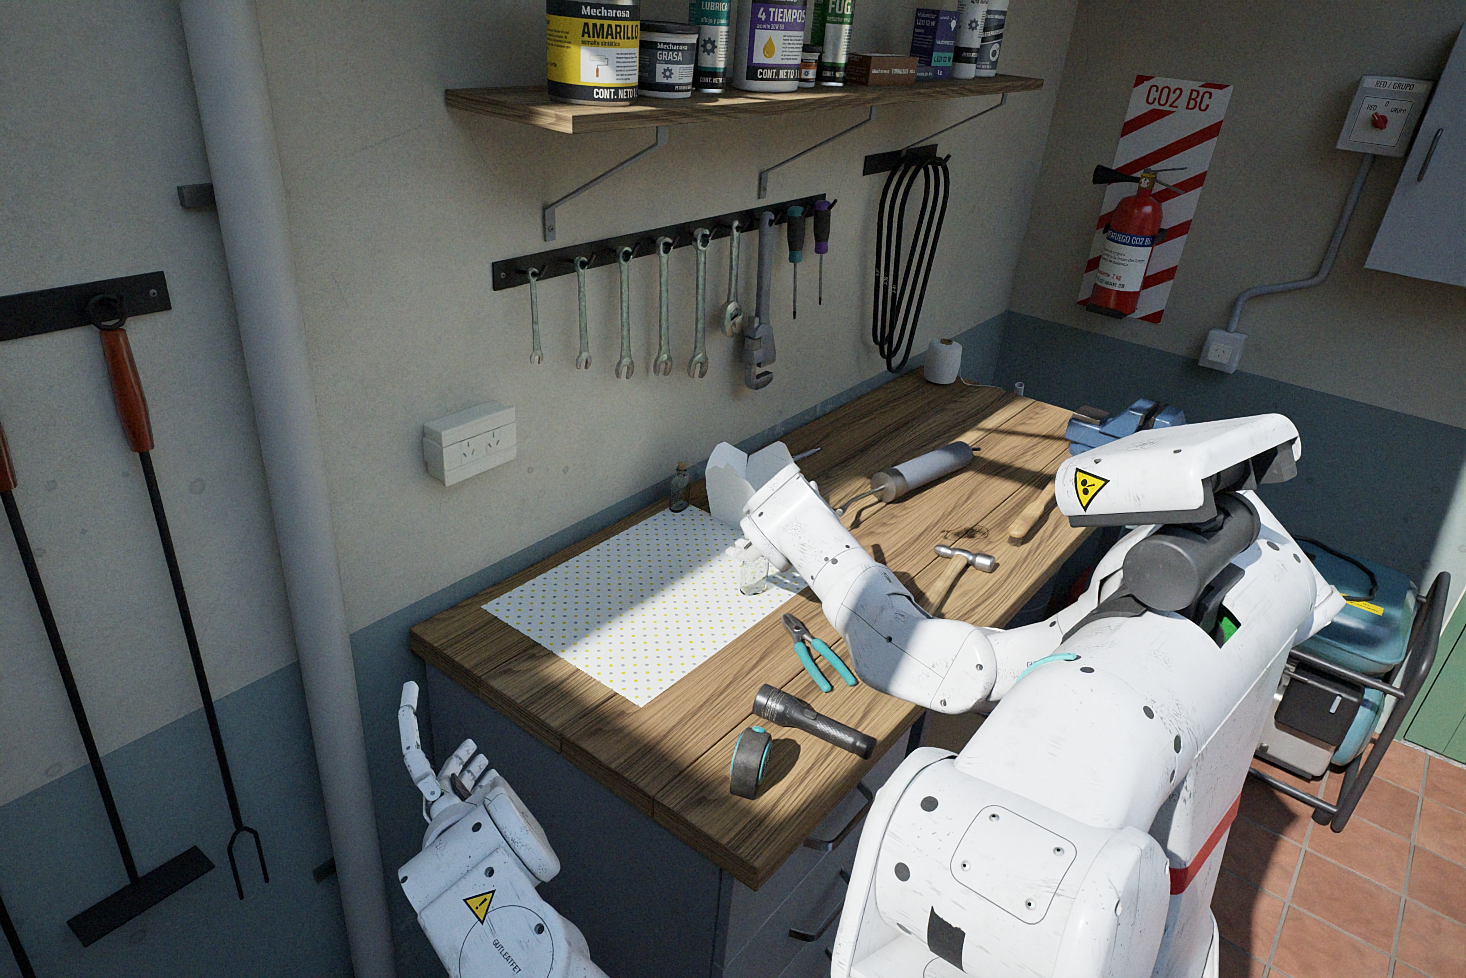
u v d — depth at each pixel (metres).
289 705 1.294
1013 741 0.538
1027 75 2.454
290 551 1.140
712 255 1.679
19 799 1.049
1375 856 2.301
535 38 1.228
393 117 1.112
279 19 0.976
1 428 0.891
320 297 1.119
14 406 0.911
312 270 1.099
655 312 1.611
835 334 2.134
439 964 1.784
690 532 1.678
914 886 0.505
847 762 1.212
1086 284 2.774
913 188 2.182
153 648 1.109
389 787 1.506
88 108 0.874
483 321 1.324
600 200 1.419
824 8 1.494
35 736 1.038
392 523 1.323
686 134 1.517
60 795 1.084
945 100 2.155
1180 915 0.663
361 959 1.505
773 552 1.111
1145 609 0.604
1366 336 2.398
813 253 1.941
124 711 1.109
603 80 1.103
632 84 1.131
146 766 1.156
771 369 1.971
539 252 1.358
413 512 1.345
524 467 1.492
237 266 0.975
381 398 1.235
